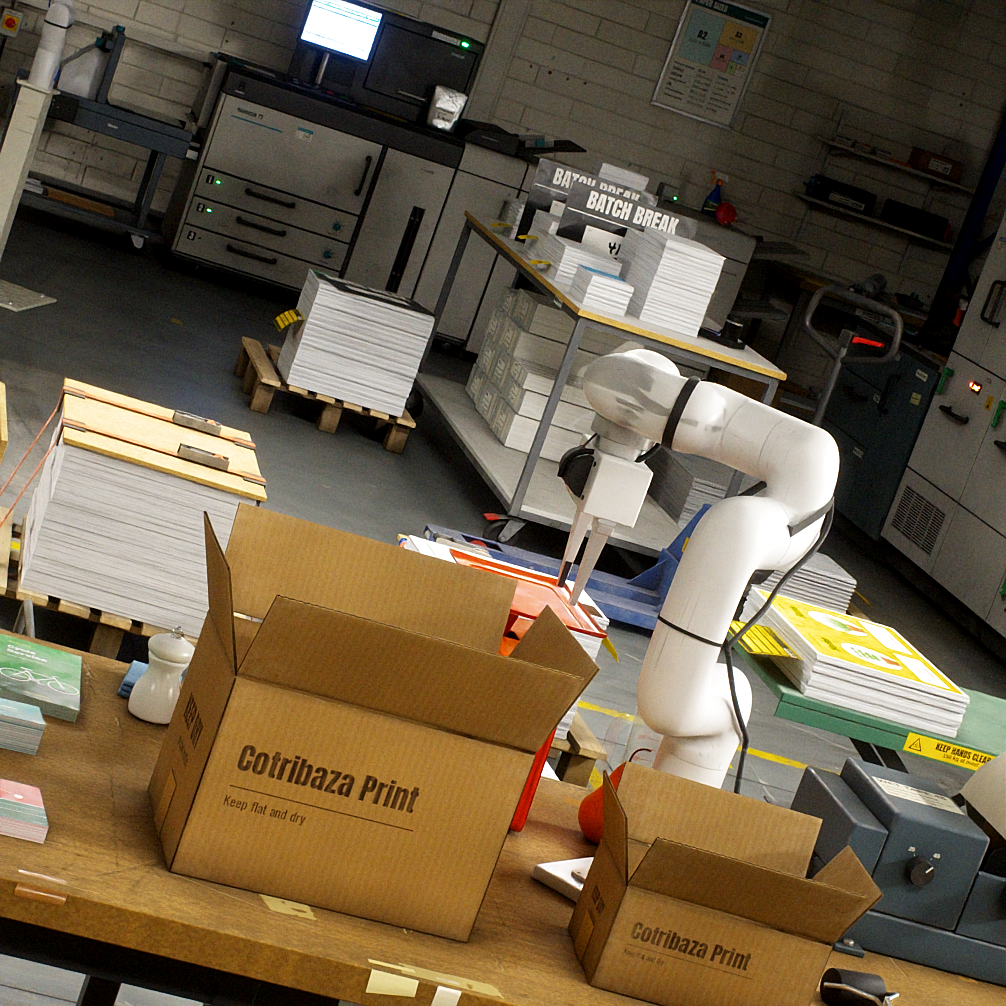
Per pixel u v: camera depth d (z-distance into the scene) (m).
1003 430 10.675
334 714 2.717
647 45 14.168
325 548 2.931
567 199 9.763
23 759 2.902
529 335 10.308
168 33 13.719
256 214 13.607
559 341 10.330
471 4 13.954
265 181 12.888
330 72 13.124
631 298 9.345
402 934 2.778
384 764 2.742
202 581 6.367
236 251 12.904
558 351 10.344
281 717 2.706
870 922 3.239
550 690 2.713
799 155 14.462
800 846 2.983
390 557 2.951
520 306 10.477
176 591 6.365
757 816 2.973
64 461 6.254
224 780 2.711
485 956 2.798
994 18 14.463
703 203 14.435
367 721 2.726
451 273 10.985
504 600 2.988
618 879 2.830
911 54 14.431
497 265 13.191
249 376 10.438
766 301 14.023
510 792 2.779
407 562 2.956
